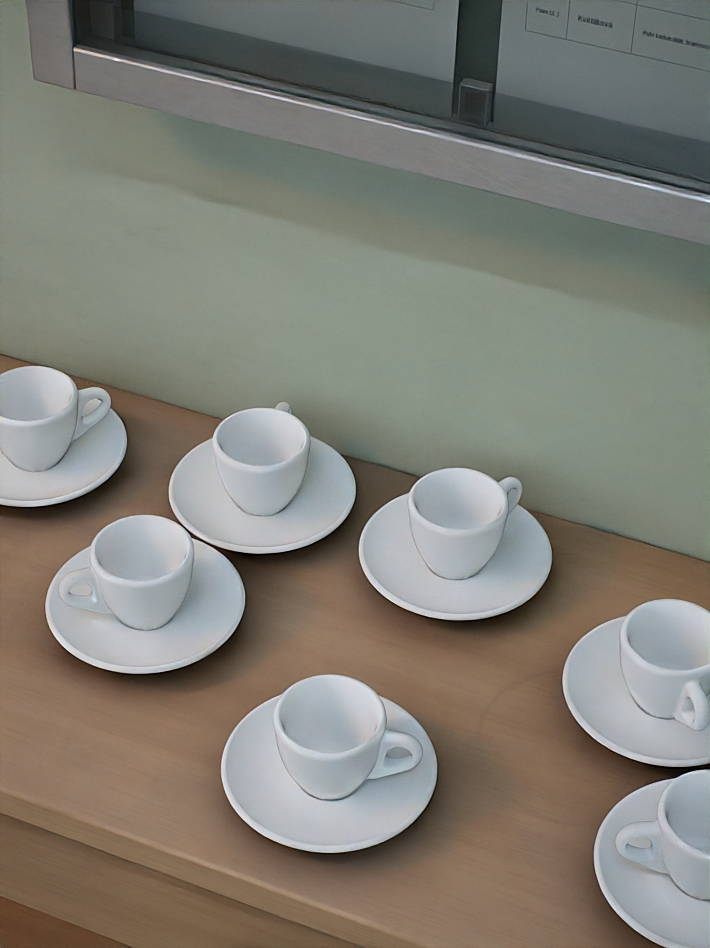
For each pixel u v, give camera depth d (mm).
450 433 1362
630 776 1192
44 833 1204
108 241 1382
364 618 1288
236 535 1325
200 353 1412
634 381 1272
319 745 1181
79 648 1237
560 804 1175
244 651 1265
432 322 1310
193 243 1352
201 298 1380
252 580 1313
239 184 1305
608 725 1203
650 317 1237
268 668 1254
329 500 1352
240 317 1376
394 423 1377
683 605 1213
